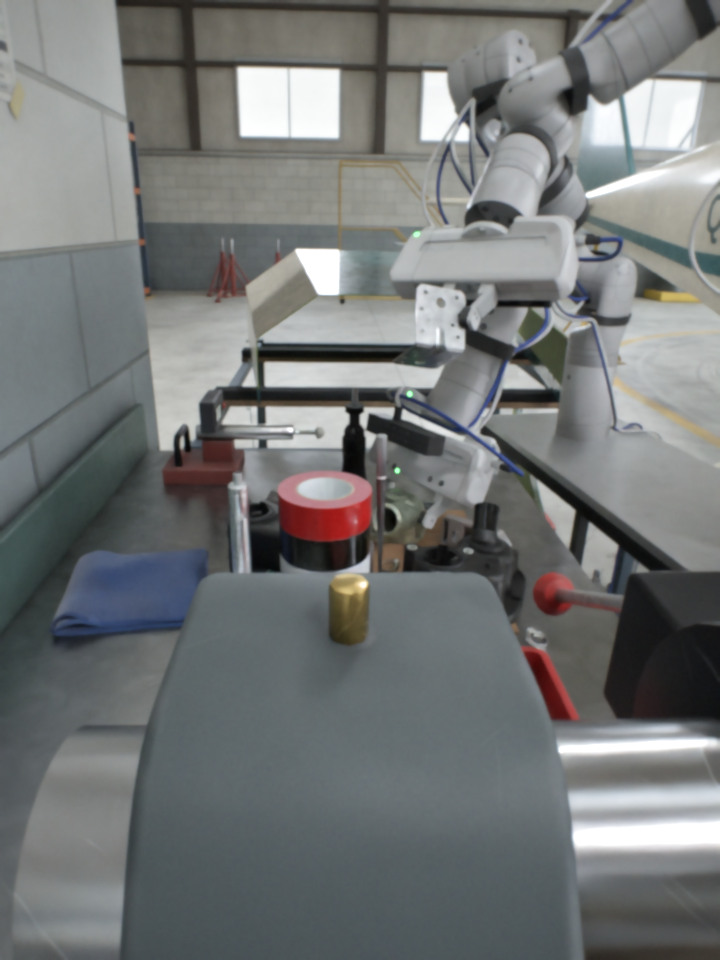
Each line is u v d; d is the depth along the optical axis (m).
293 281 1.854
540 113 0.698
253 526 0.738
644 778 0.135
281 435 1.018
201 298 10.808
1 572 0.637
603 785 0.133
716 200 3.301
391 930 0.091
